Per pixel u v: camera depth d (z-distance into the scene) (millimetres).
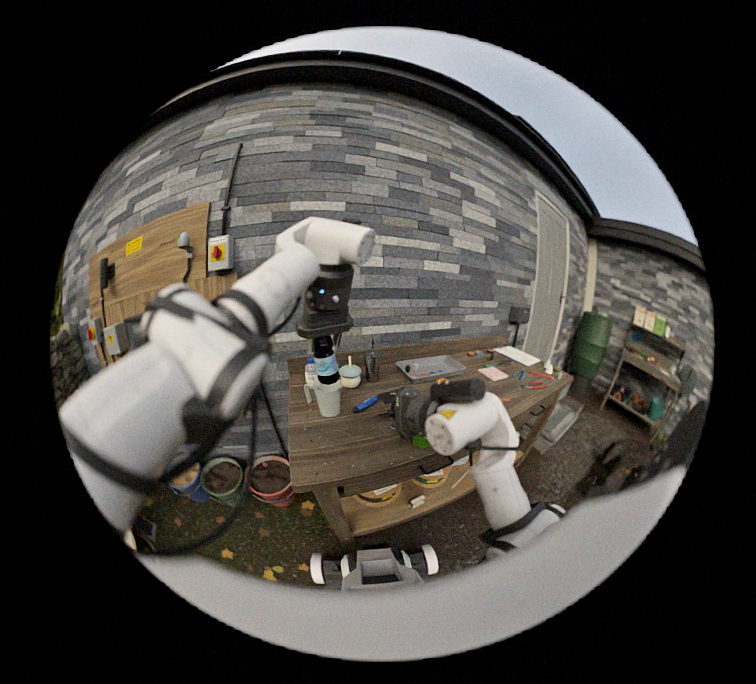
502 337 1358
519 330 1566
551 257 1507
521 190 1075
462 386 274
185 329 114
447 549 674
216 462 885
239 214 628
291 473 412
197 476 705
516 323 1511
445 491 938
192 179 423
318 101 445
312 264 241
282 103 379
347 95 463
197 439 110
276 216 697
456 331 1279
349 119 569
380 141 684
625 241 1116
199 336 120
